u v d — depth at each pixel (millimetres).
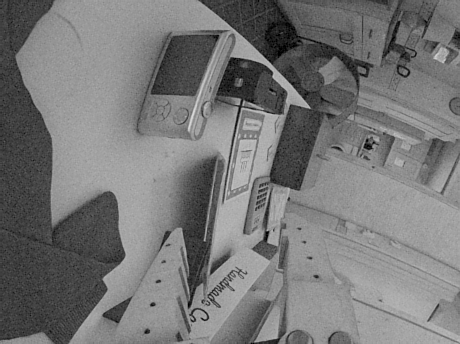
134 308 71
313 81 1339
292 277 84
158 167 201
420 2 759
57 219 125
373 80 2077
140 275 249
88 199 144
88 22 54
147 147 174
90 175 134
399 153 4476
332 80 1404
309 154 489
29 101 58
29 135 71
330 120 1501
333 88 1412
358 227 2274
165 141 190
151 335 67
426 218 2133
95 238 154
